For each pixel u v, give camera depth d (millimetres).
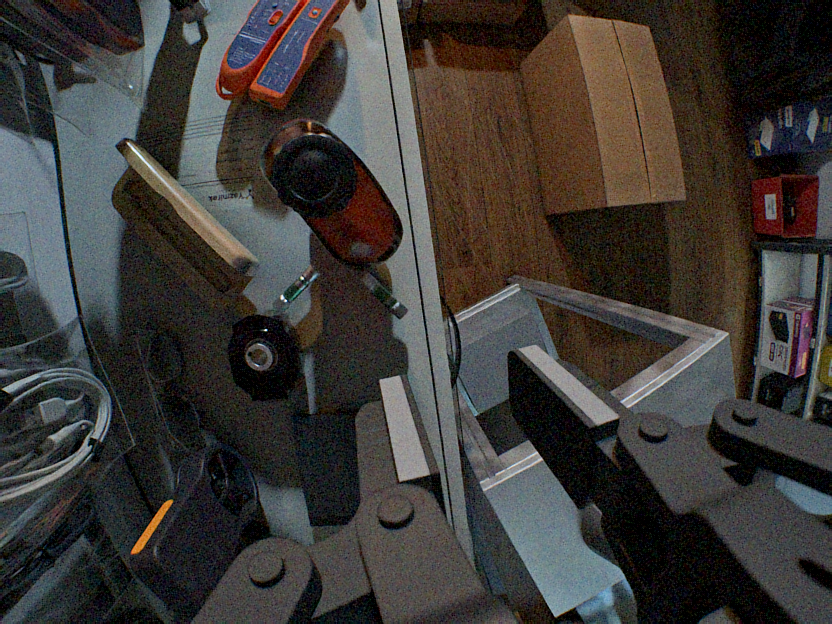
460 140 1275
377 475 63
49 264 307
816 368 1206
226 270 319
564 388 72
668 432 53
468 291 1384
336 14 280
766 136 1283
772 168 1461
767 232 1409
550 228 1376
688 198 1426
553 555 497
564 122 1055
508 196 1334
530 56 1124
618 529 57
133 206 294
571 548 499
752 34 1305
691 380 467
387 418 72
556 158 1165
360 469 65
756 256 1539
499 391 1203
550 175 1237
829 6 1077
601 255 1422
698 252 1482
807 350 1309
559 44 933
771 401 1484
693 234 1461
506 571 1694
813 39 1094
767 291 1475
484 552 1005
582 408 65
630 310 701
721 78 1332
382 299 343
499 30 1203
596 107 896
